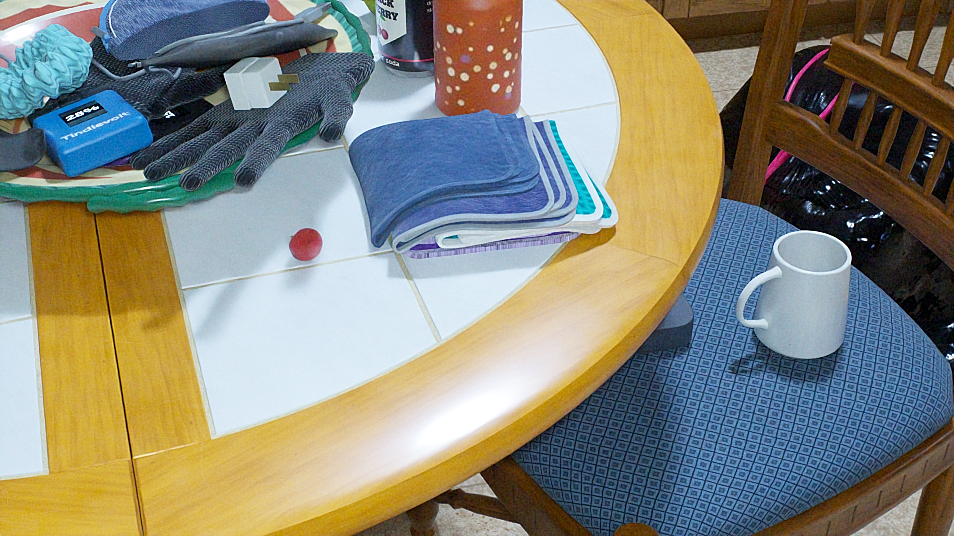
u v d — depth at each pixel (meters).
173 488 0.732
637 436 1.154
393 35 1.105
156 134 0.992
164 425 0.774
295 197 0.978
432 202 0.905
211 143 0.891
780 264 1.196
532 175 0.926
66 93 0.994
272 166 1.014
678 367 1.229
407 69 1.120
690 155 1.025
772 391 1.202
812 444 1.152
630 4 1.254
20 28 1.080
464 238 0.895
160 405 0.789
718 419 1.171
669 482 1.111
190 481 0.737
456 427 0.772
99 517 0.714
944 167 1.810
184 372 0.814
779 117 1.436
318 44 1.043
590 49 1.177
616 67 1.147
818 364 1.233
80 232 0.940
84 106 0.923
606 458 1.135
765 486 1.117
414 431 0.769
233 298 0.876
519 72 1.062
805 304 1.196
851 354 1.245
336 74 0.944
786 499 1.119
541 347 0.832
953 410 1.222
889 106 1.893
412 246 0.893
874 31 2.940
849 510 1.174
